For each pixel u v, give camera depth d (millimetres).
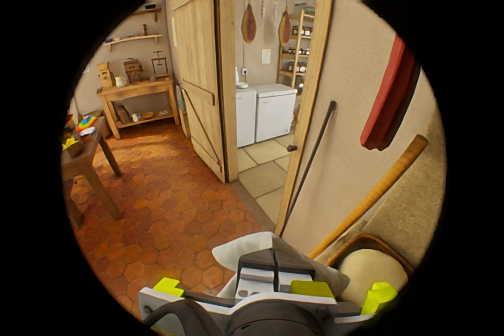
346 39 475
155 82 2616
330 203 751
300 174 870
